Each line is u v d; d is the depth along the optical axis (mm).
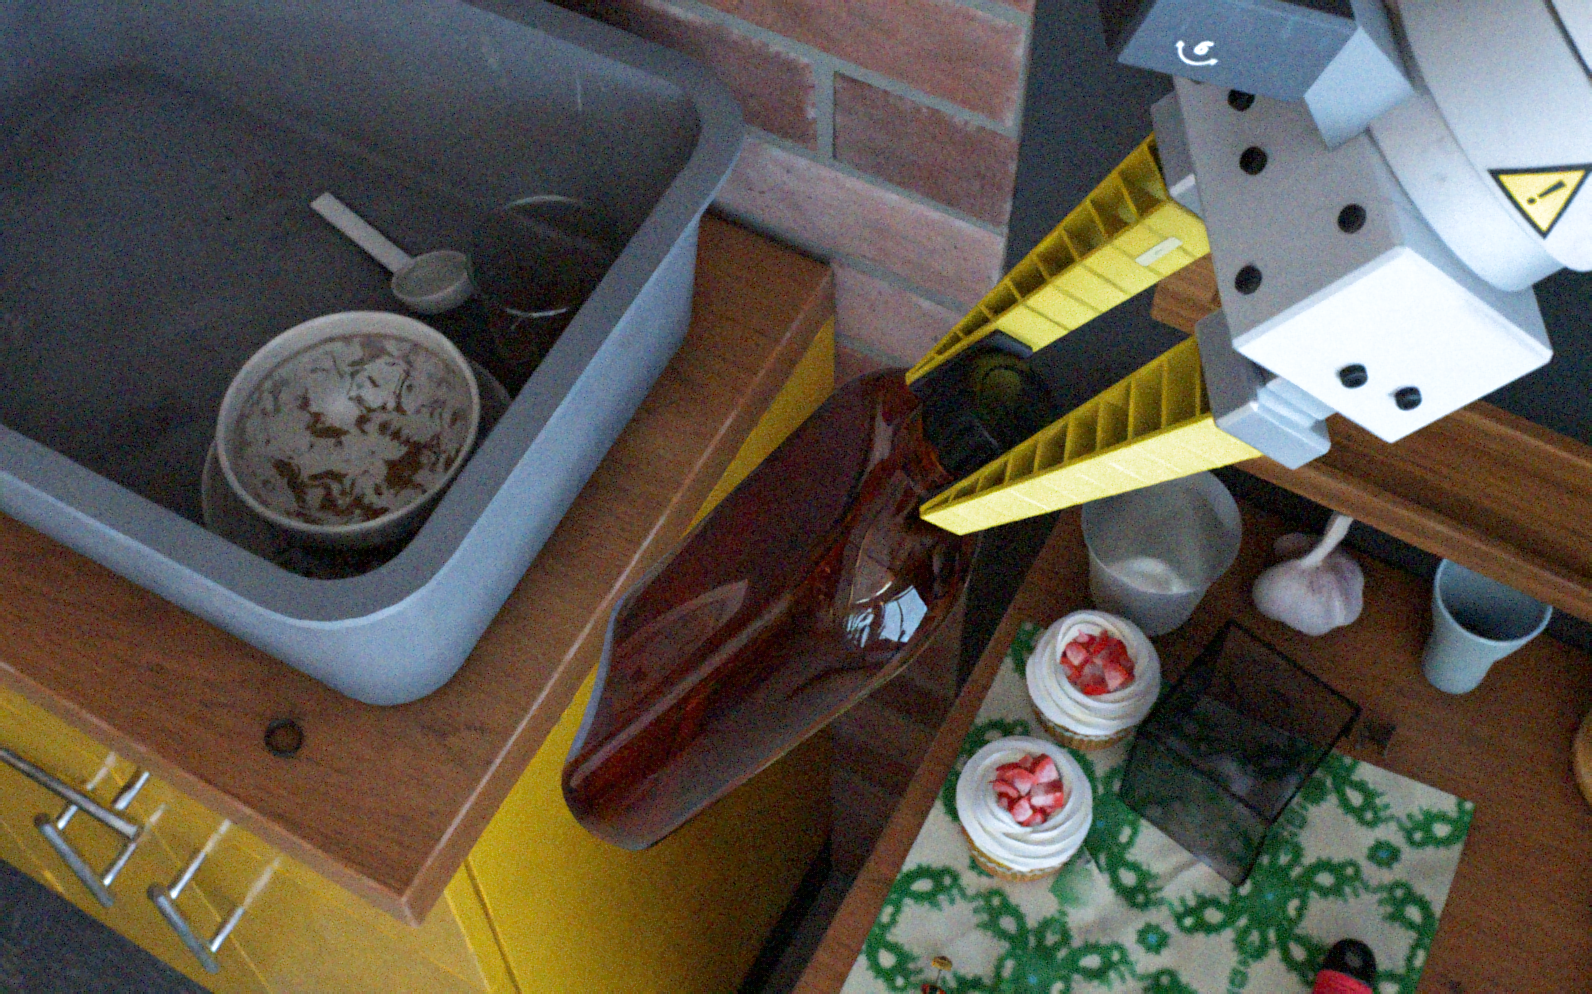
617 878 1227
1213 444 443
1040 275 501
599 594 1006
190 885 1346
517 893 1064
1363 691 1019
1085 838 979
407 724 970
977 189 1009
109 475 1050
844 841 1811
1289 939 948
